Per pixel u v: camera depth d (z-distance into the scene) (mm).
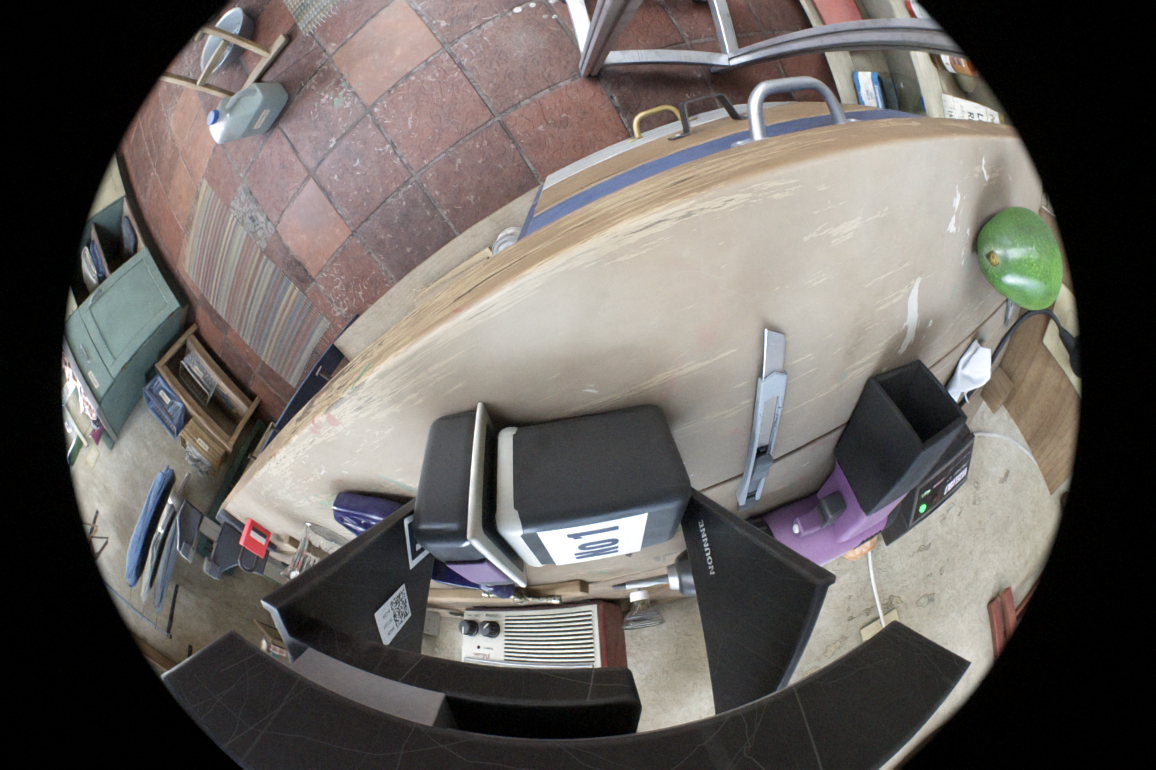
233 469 1106
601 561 230
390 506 140
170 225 472
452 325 86
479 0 374
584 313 86
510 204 652
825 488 163
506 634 351
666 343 93
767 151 67
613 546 94
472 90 582
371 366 101
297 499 173
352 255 865
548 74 569
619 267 77
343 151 624
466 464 87
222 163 457
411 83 532
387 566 59
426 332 89
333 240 816
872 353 98
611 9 197
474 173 752
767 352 92
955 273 65
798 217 65
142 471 442
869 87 309
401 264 914
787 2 272
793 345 95
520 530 79
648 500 79
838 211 62
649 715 311
